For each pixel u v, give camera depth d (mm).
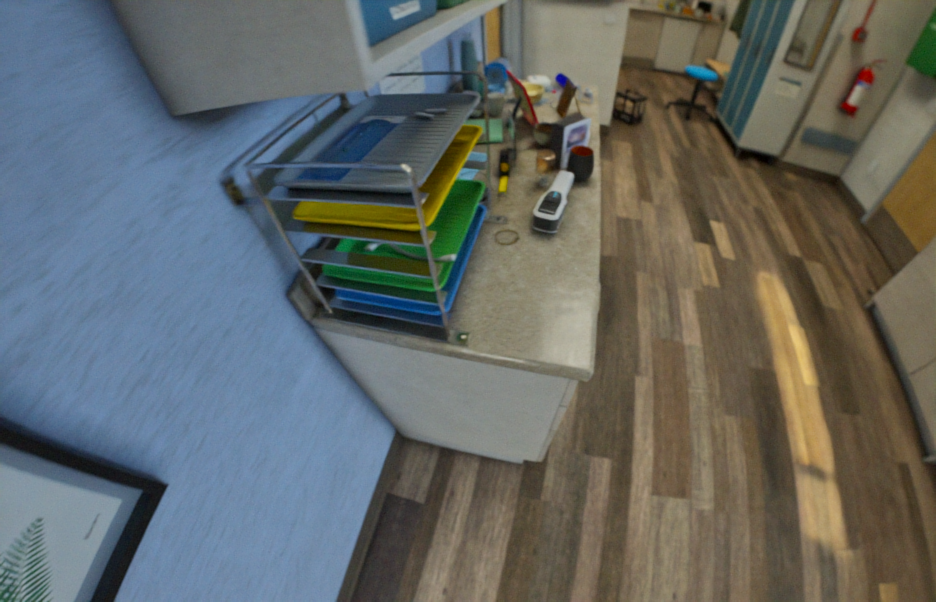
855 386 1411
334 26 243
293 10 234
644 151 2855
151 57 278
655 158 2779
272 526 662
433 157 502
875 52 1661
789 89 2181
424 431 1274
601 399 1513
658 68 4465
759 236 2142
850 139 2246
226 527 528
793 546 1031
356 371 913
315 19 239
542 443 1050
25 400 226
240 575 557
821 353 1553
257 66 281
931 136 1500
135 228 337
